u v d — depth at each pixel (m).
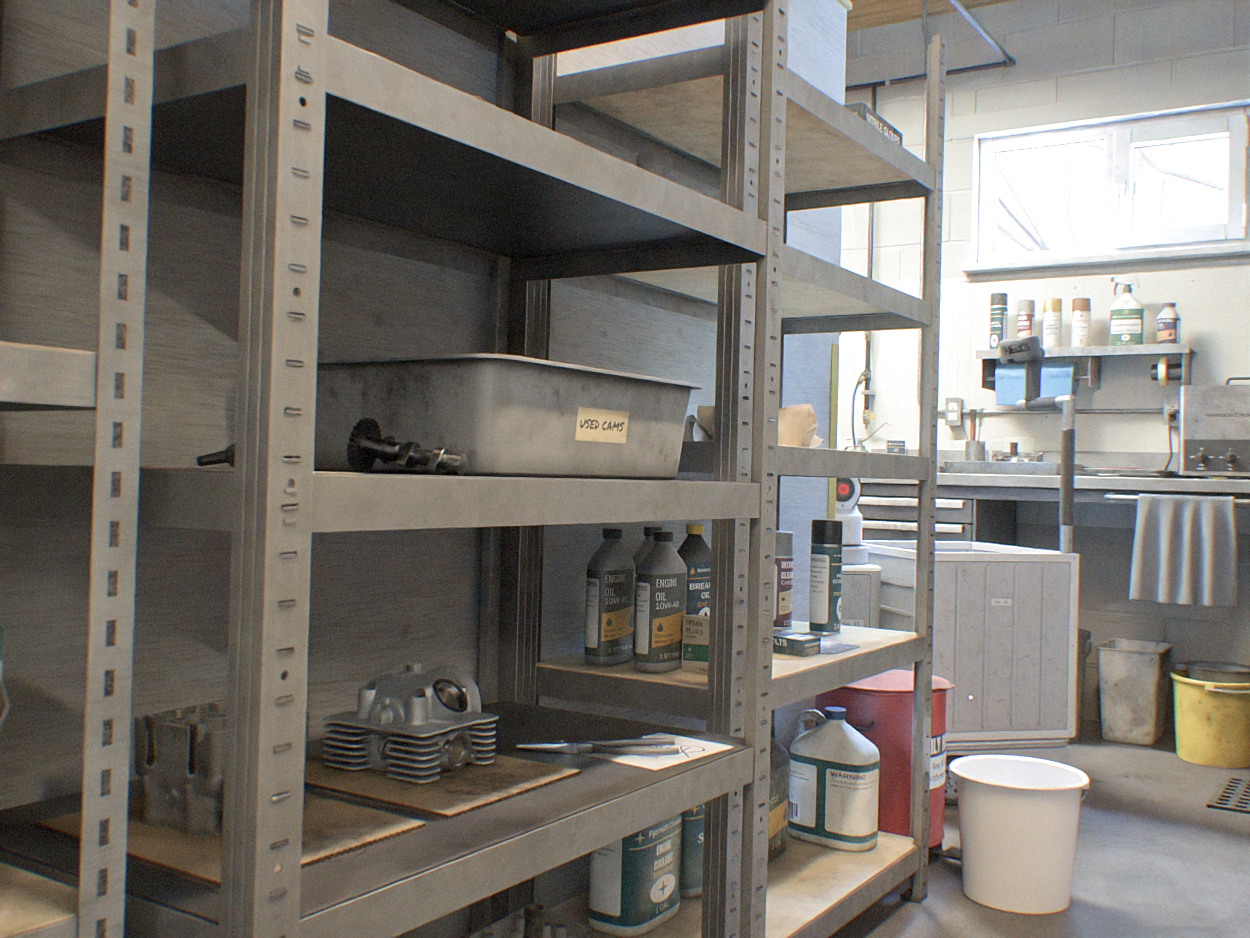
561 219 1.632
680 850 2.068
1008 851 2.447
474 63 1.919
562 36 1.916
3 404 1.044
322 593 1.665
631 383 1.515
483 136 1.156
